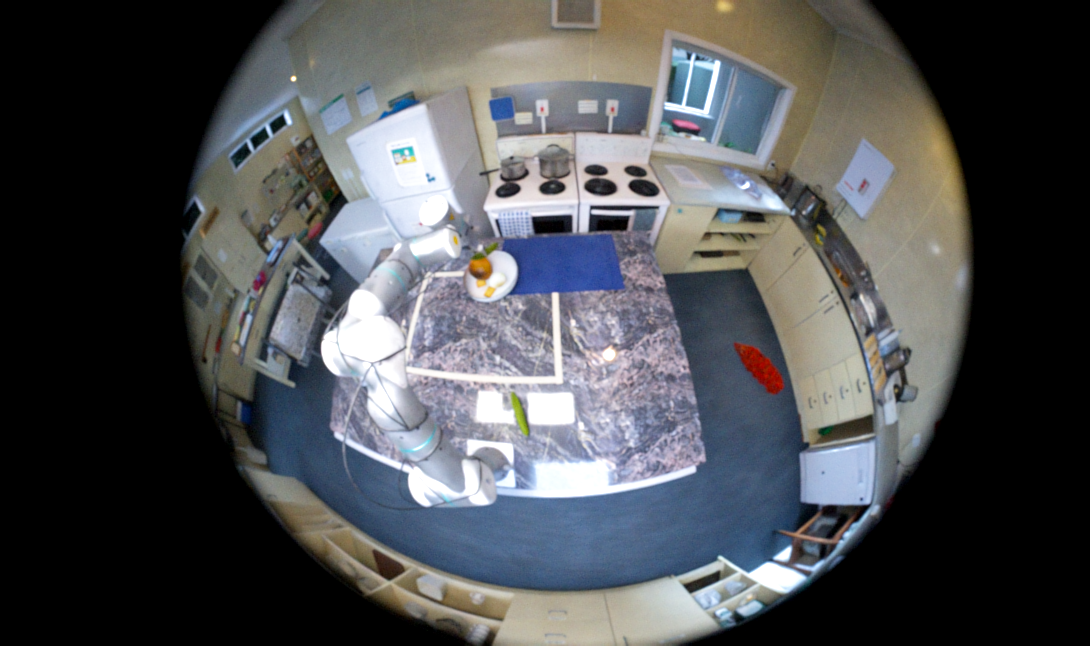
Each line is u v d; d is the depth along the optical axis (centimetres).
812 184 141.0
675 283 201.2
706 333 169.6
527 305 104.6
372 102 98.1
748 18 60.3
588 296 108.2
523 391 80.4
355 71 69.8
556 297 107.6
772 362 146.2
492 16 75.5
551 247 126.4
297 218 200.2
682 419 72.0
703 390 140.2
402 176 98.8
